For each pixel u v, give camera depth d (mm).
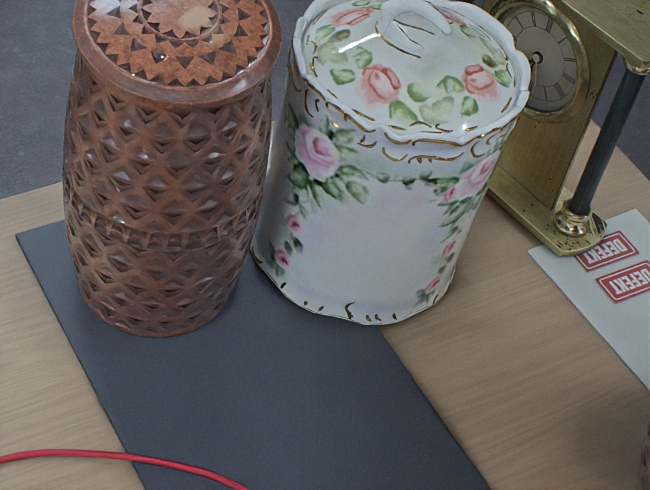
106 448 690
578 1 709
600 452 710
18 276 760
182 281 684
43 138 1958
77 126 638
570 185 840
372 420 708
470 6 717
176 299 697
